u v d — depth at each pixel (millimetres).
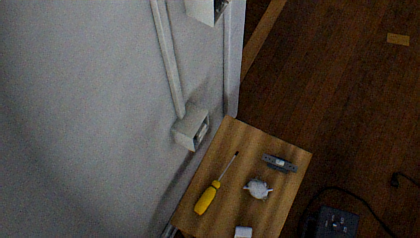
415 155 2002
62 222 795
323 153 1974
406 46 2238
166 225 1711
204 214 1407
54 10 522
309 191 1899
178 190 1638
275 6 2273
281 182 1469
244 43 2175
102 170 870
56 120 630
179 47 984
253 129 1539
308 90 2097
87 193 848
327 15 2279
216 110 1654
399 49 2228
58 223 781
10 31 467
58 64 576
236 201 1432
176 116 1195
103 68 697
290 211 1857
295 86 2100
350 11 2300
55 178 700
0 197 577
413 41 2253
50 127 623
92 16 604
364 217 1869
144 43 802
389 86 2137
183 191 1735
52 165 674
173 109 1142
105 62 695
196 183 1446
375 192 1918
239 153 1499
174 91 1046
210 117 1608
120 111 831
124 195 1067
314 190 1902
